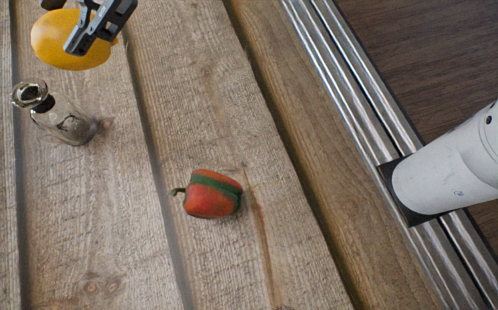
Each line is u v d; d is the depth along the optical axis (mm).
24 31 588
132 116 514
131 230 439
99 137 498
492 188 277
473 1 1771
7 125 506
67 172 473
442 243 396
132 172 474
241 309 399
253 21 604
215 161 483
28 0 622
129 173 473
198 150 490
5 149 488
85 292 406
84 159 482
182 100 528
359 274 417
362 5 1751
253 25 599
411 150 457
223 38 585
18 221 442
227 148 492
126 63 559
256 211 451
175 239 434
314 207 454
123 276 414
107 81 543
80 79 544
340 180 472
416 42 1642
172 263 421
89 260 422
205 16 608
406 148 451
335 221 446
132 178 470
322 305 402
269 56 569
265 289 409
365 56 520
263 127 508
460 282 380
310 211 452
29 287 407
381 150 456
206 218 419
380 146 459
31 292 405
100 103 524
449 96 1504
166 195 460
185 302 402
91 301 401
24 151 487
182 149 491
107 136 499
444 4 1759
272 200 458
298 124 511
